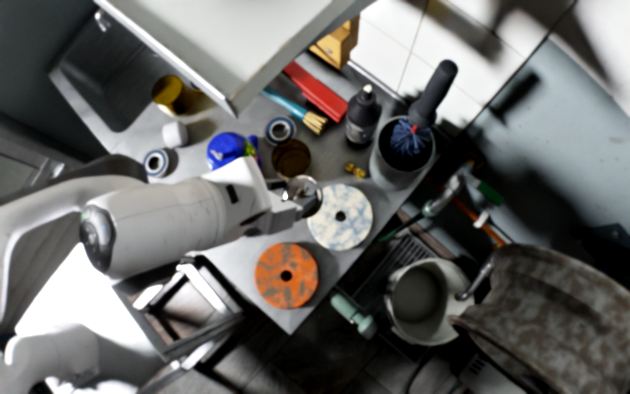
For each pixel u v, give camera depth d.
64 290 0.794
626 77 0.274
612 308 0.351
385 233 1.590
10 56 0.749
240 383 1.506
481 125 0.575
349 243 0.691
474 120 0.580
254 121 0.773
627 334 0.333
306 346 1.523
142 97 1.047
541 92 0.404
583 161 0.432
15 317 1.397
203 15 0.212
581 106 0.363
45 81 0.930
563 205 0.554
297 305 0.676
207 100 0.789
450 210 1.024
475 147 0.647
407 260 1.560
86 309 0.783
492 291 0.547
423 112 0.439
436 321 1.364
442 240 1.348
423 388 1.460
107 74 1.038
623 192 0.400
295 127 0.747
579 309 0.381
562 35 0.308
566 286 0.401
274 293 0.682
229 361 1.526
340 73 0.783
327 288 0.705
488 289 1.365
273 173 0.751
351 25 0.315
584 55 0.304
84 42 0.879
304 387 1.491
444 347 1.488
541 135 0.470
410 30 0.499
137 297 1.596
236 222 0.380
